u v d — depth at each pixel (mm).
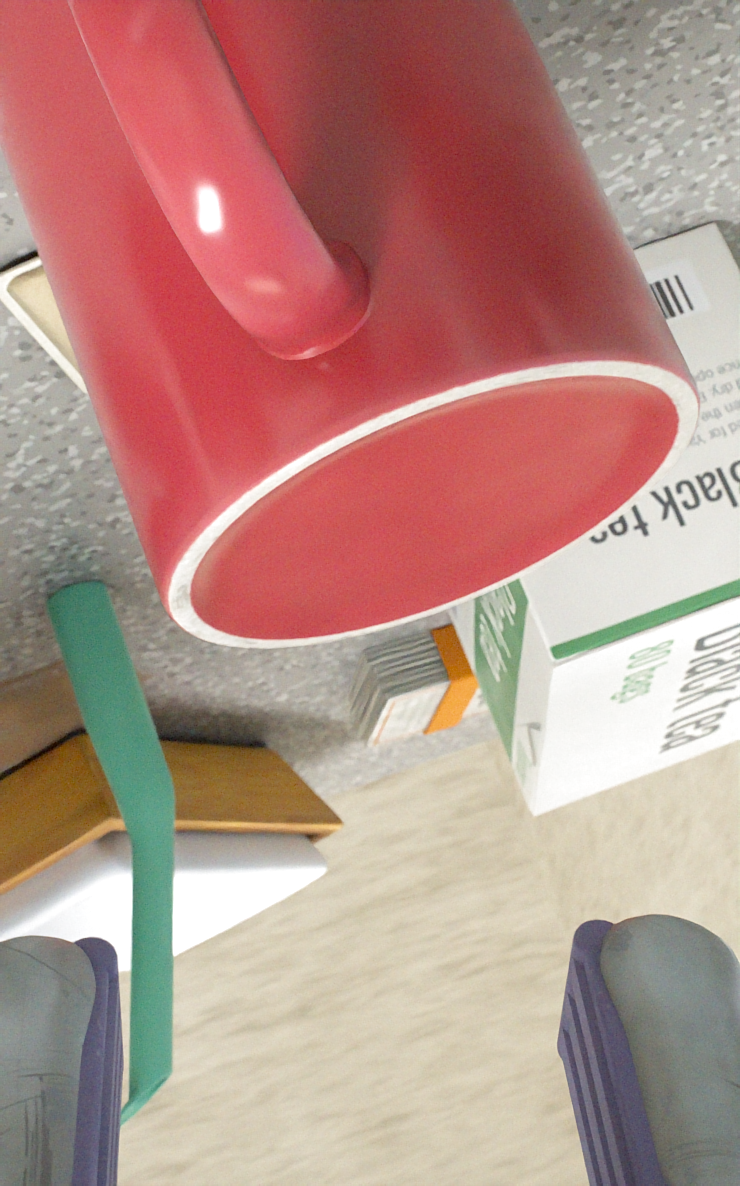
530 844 1329
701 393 441
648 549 428
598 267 267
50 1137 146
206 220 228
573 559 428
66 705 587
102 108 275
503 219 262
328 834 683
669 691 472
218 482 258
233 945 1308
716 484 433
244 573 284
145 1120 1265
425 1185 1256
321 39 268
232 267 232
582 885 1213
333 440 250
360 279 250
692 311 448
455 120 267
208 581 280
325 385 251
